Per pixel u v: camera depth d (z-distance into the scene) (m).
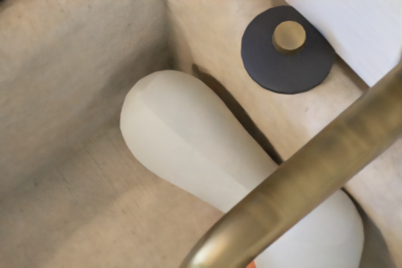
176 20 0.757
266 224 0.371
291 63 0.652
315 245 0.653
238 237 0.369
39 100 0.732
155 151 0.730
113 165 0.834
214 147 0.728
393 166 0.636
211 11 0.689
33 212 0.820
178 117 0.725
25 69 0.681
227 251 0.369
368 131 0.383
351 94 0.654
